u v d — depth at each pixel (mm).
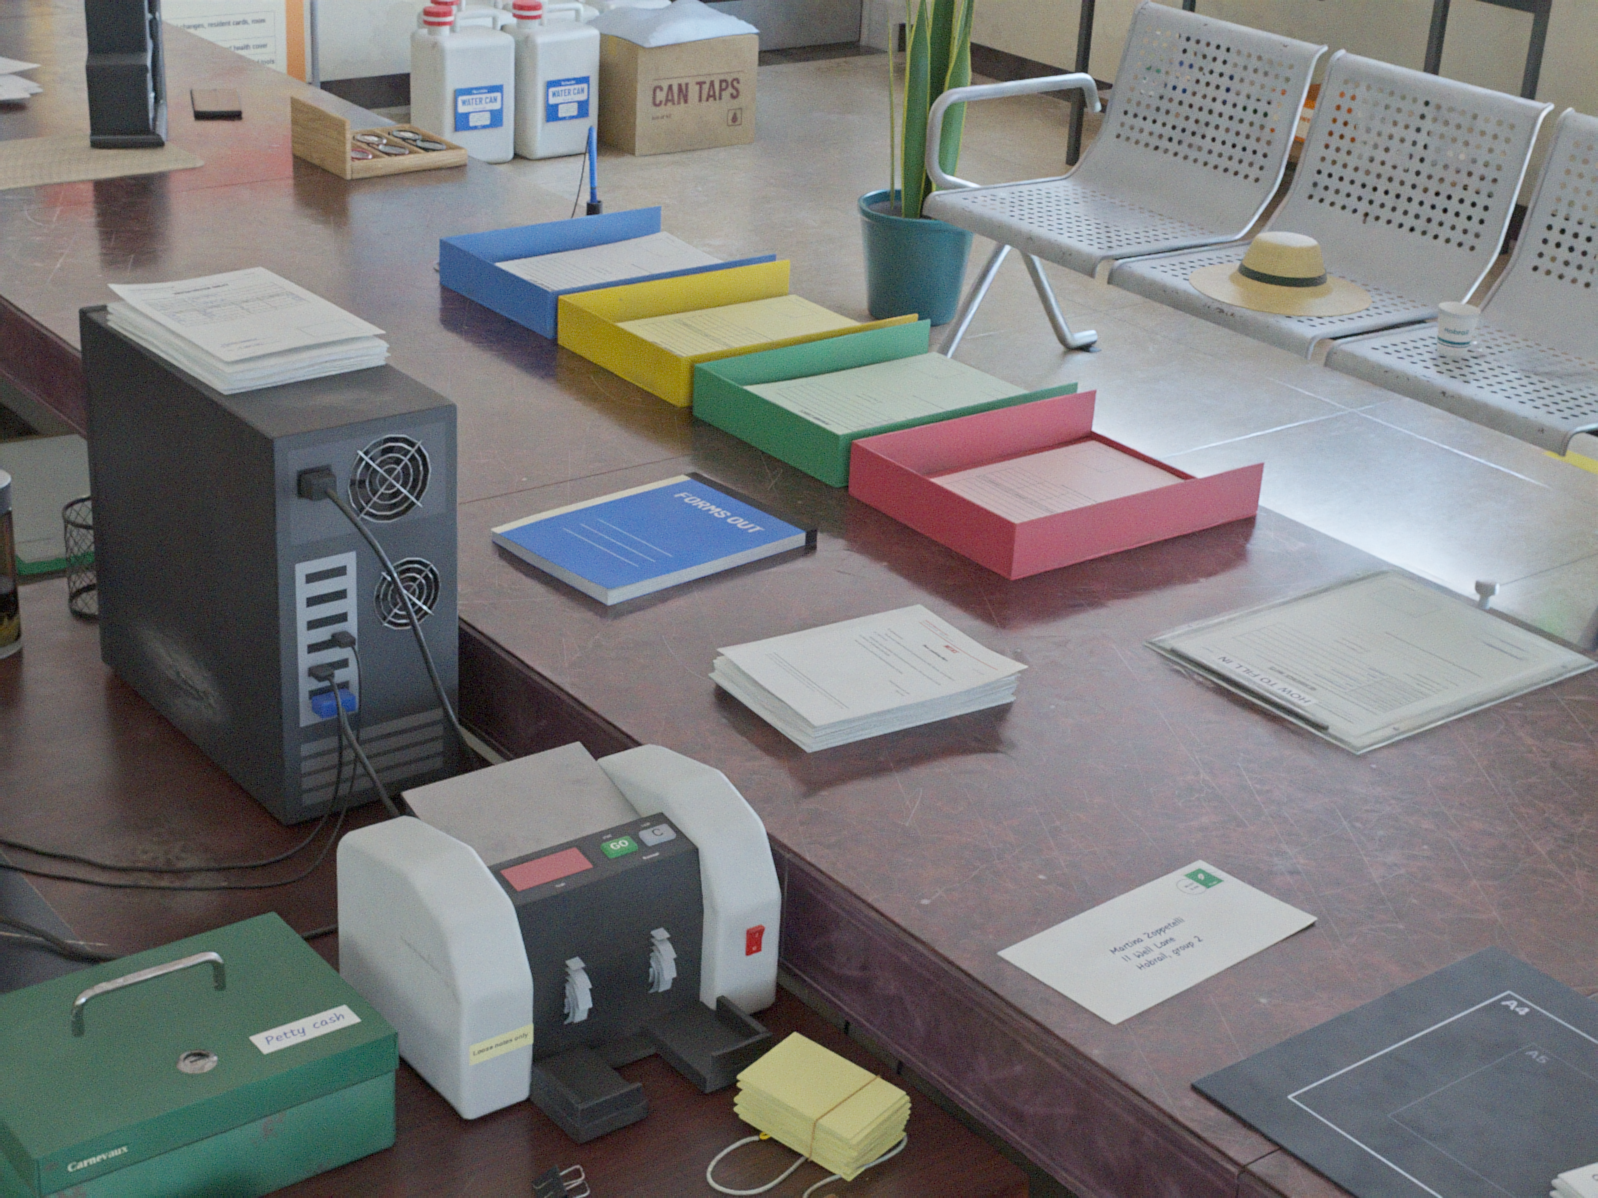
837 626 2171
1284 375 5681
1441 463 5206
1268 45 5175
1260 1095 1600
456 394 2731
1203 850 1894
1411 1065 1640
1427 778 2023
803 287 6099
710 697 2086
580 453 2588
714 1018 1815
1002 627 2248
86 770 2139
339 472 1961
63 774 2130
